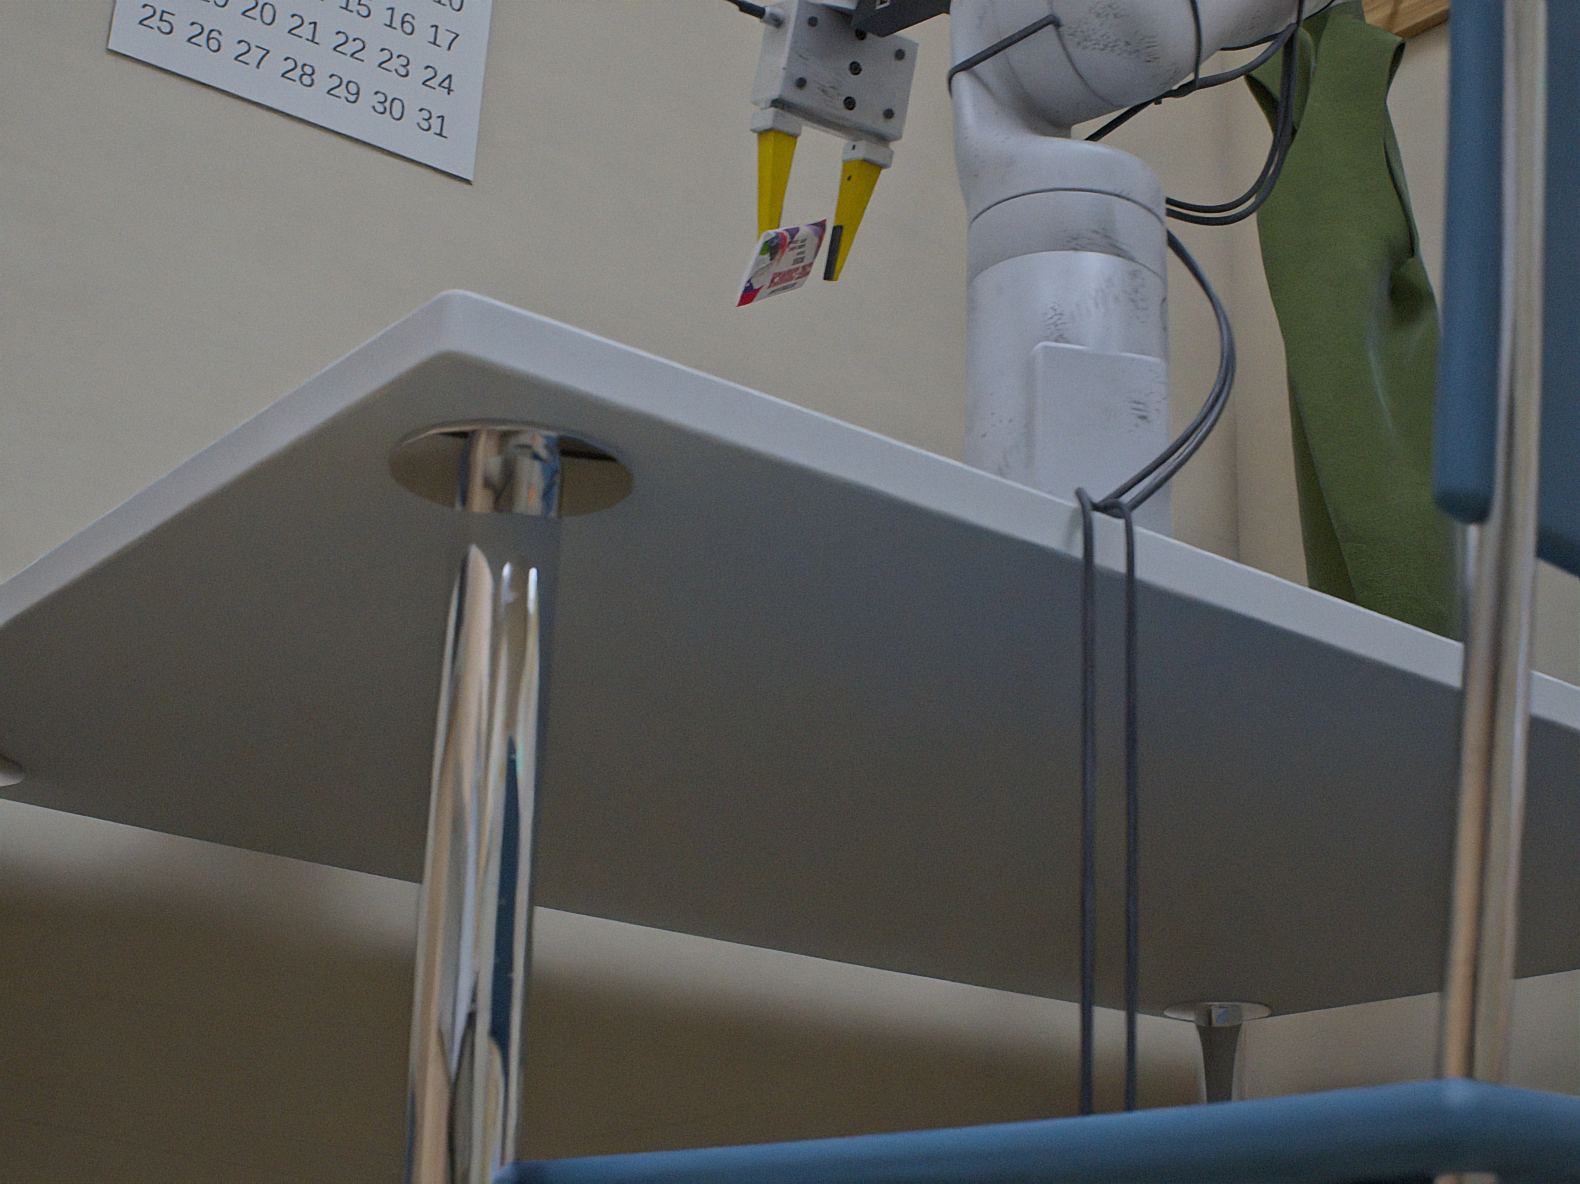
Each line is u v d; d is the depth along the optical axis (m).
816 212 1.999
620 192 1.867
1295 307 1.981
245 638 1.074
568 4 1.878
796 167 1.996
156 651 1.099
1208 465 2.251
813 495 0.882
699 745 1.217
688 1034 1.724
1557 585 1.951
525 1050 0.795
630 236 1.863
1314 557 2.016
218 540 0.951
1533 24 0.623
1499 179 0.612
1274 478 2.237
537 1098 1.630
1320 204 2.008
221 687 1.151
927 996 1.877
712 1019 1.740
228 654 1.099
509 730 0.815
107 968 1.453
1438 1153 0.541
